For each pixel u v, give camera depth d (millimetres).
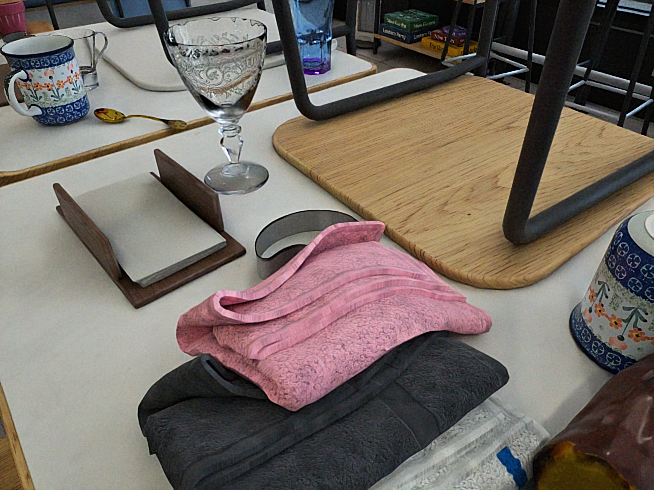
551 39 295
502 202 495
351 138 608
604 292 334
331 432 261
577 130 623
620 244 318
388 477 260
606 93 2515
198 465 232
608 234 472
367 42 3320
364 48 3335
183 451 242
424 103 693
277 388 267
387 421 266
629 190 511
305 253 365
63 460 298
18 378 345
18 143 627
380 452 253
